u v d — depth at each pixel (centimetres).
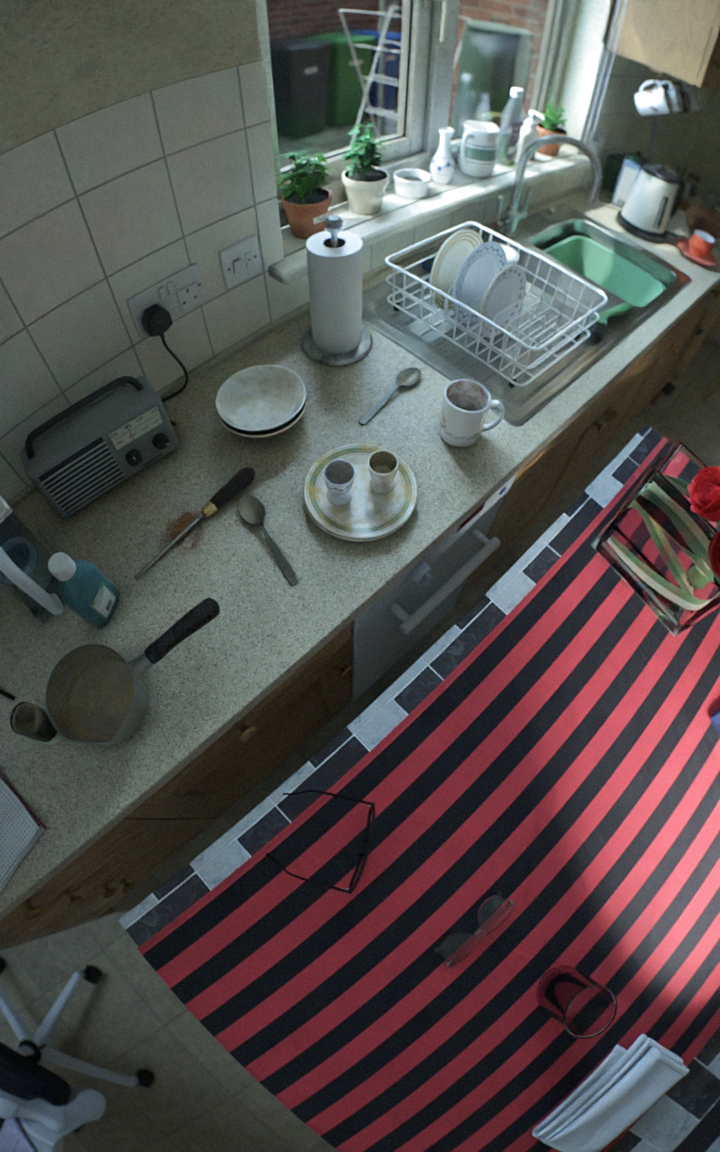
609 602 87.7
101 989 120.5
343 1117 52.4
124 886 104.3
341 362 97.9
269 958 64.2
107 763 67.1
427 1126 51.3
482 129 104.8
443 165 103.8
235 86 57.4
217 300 89.3
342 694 129.6
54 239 58.6
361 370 98.0
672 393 221.1
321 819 73.4
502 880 68.8
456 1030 58.7
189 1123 101.4
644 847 69.4
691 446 206.6
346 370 98.1
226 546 81.6
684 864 67.5
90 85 44.8
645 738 77.1
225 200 73.6
